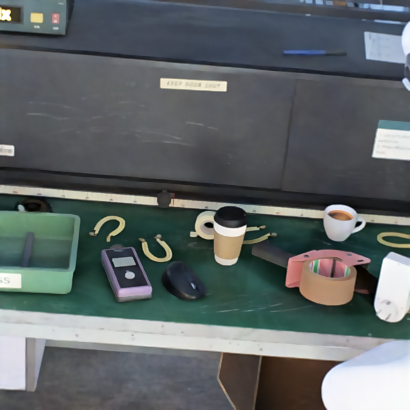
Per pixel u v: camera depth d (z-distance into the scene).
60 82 2.141
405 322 1.992
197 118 2.177
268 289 2.045
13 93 2.154
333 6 2.364
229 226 2.042
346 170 2.223
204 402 2.901
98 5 2.331
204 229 2.175
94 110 2.171
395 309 1.956
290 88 2.141
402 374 1.508
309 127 2.174
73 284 2.005
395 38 2.311
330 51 2.191
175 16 2.314
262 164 2.229
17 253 2.070
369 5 5.386
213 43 2.201
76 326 1.938
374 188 2.244
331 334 1.943
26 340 1.981
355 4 5.722
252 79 2.133
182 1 2.352
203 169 2.237
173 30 2.244
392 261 1.933
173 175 2.245
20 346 1.972
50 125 2.189
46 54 2.096
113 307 1.954
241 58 2.147
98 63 2.119
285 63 2.144
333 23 2.359
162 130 2.192
